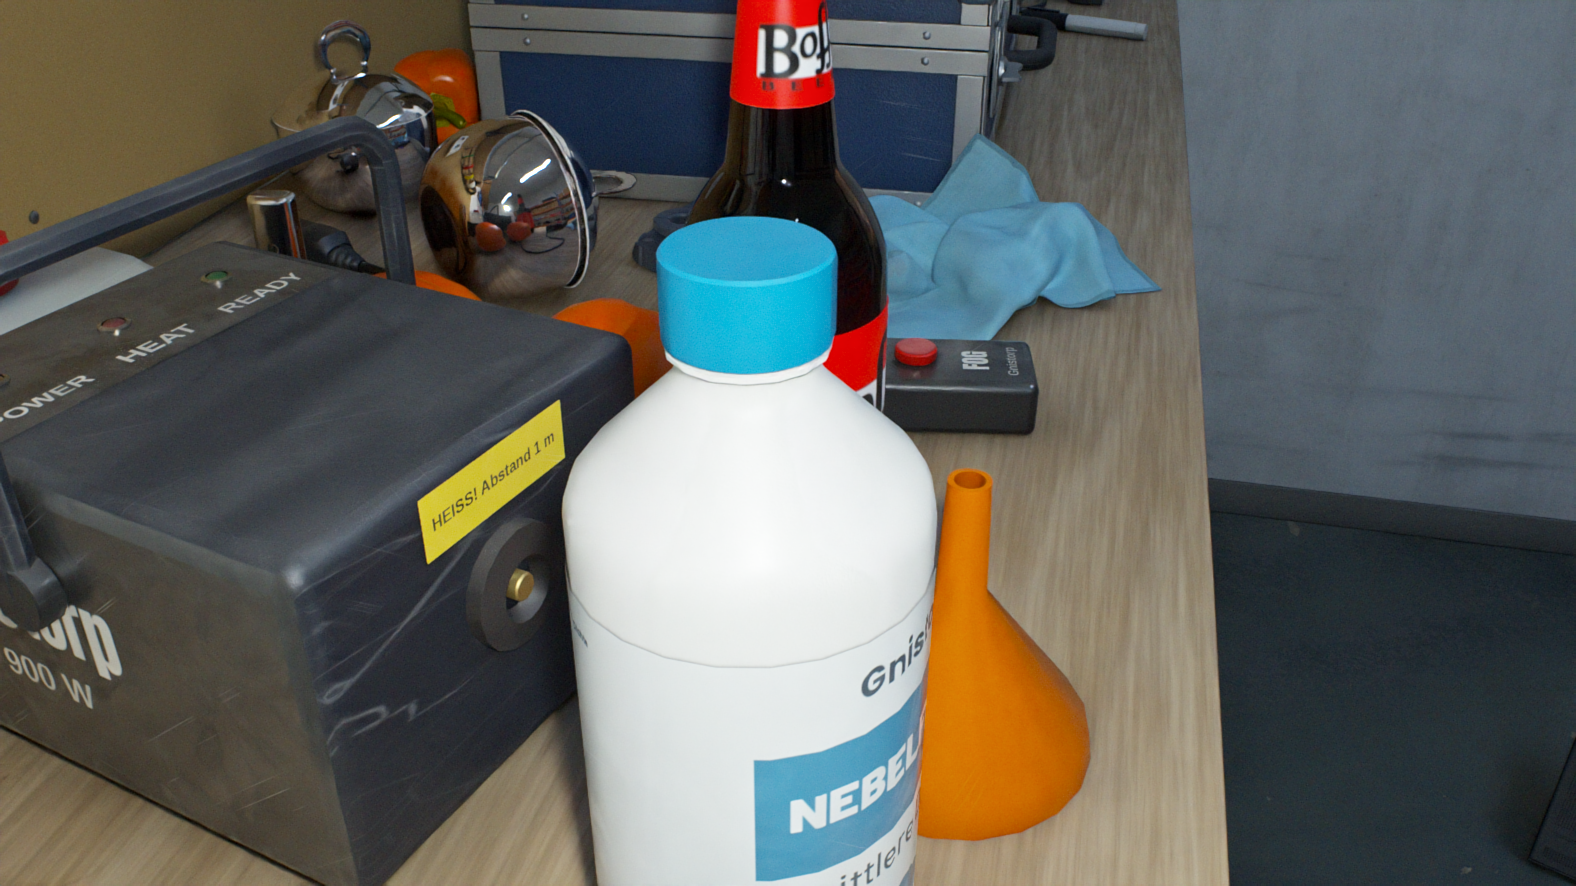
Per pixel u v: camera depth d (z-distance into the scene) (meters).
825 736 0.298
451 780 0.443
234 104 0.985
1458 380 2.048
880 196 0.872
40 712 0.462
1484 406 2.058
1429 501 2.156
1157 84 1.274
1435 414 2.083
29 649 0.444
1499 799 1.678
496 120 0.801
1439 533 2.171
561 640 0.485
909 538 0.292
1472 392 2.052
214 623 0.380
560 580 0.463
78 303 0.503
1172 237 0.938
